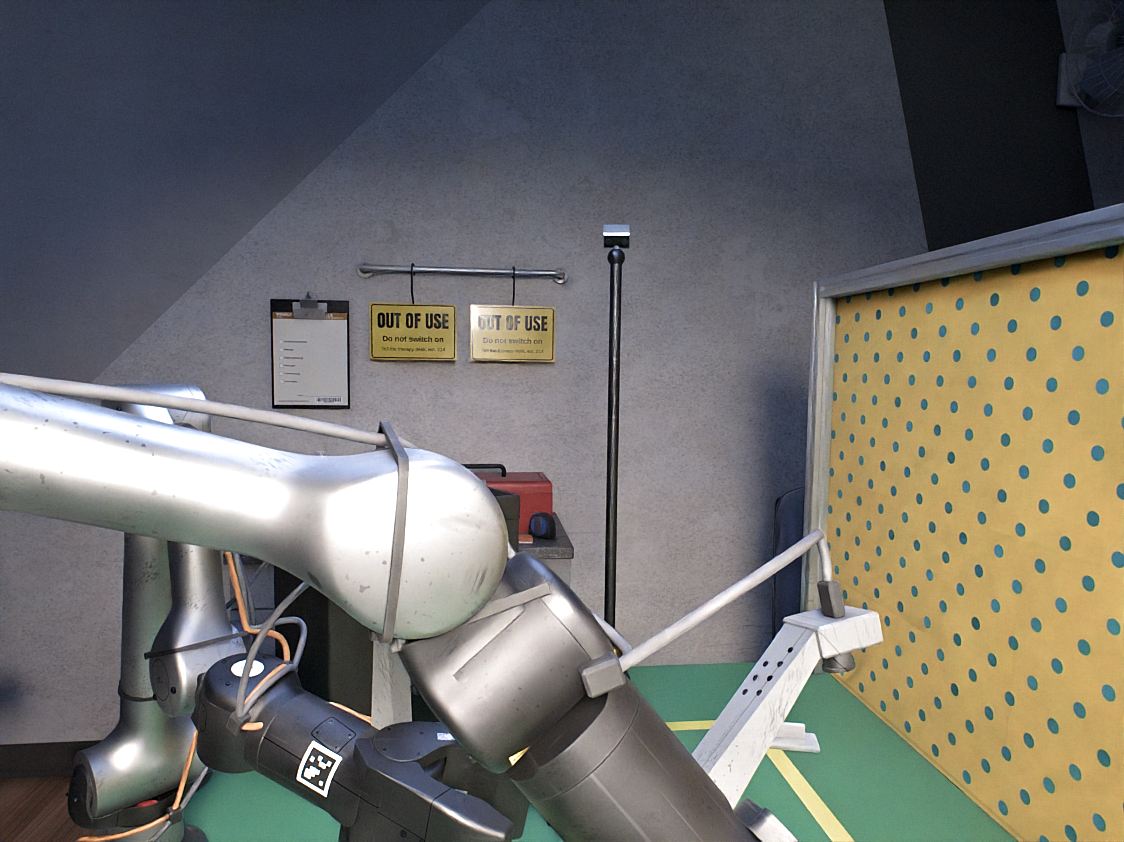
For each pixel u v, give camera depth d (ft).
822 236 8.030
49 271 7.118
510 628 0.971
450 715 0.931
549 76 7.544
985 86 8.117
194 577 2.044
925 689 3.197
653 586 8.114
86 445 0.788
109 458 0.794
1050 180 8.298
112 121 7.081
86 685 7.468
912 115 8.042
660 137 7.731
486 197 7.563
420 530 0.873
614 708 0.996
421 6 7.338
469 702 0.936
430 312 7.375
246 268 7.336
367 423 7.599
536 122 7.564
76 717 7.481
